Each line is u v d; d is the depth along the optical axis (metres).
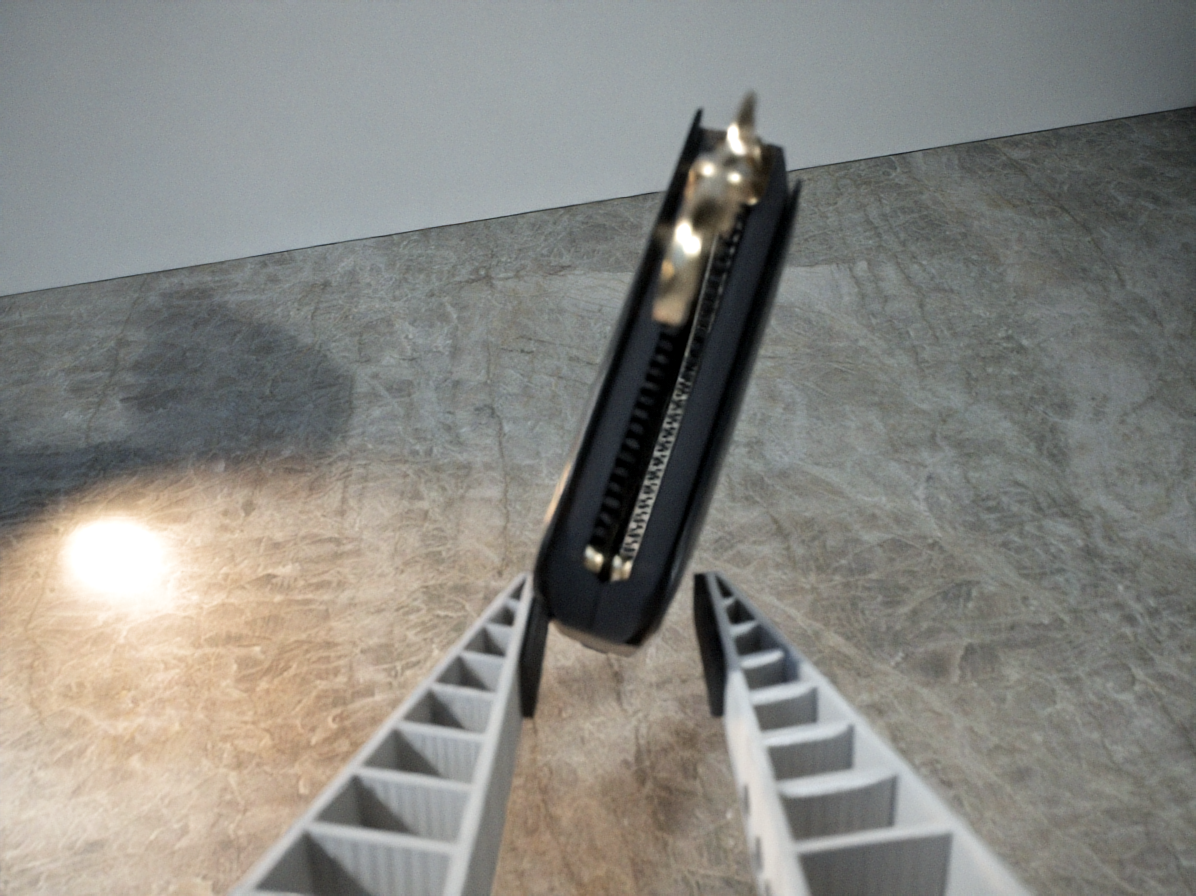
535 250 0.613
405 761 0.107
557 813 0.378
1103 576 0.427
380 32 0.521
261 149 0.569
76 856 0.383
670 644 0.423
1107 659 0.401
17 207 0.575
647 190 0.640
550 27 0.534
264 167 0.579
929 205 0.609
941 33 0.577
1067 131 0.649
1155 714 0.384
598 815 0.377
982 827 0.362
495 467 0.497
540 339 0.558
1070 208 0.596
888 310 0.550
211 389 0.554
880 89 0.603
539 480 0.489
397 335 0.571
